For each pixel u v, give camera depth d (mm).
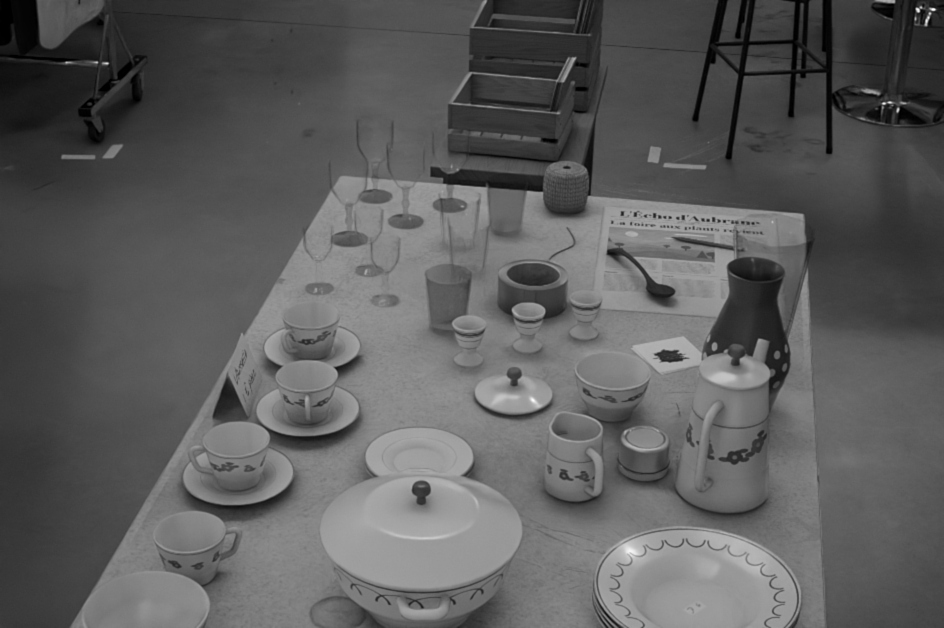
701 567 1791
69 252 4257
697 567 1792
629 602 1716
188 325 3912
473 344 2240
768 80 5580
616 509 1954
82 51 5700
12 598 2961
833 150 5016
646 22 6133
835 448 3482
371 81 5480
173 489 1971
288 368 2117
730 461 1919
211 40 5834
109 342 3829
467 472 1990
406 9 6212
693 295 2464
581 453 1932
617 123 5179
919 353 3867
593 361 2166
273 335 2290
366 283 2476
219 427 1979
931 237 4459
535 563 1854
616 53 5799
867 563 3115
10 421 3505
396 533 1680
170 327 3901
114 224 4418
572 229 2667
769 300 2054
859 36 6046
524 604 1787
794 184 4769
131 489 3285
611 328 2364
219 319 3943
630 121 5197
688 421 1956
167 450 3418
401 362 2262
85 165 4782
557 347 2310
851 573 3086
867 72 5682
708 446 1879
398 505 1718
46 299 4017
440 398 2177
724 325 2079
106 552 3094
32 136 4978
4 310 3960
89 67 5039
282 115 5178
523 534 1904
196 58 5655
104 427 3493
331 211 2710
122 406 3572
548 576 1833
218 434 1979
